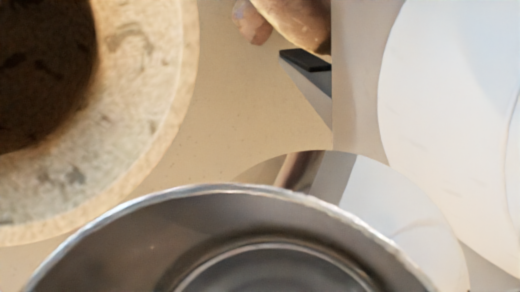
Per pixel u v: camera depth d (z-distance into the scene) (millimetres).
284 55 431
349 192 155
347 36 319
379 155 307
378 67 301
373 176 172
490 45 225
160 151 305
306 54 427
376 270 117
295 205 97
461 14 237
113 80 319
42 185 306
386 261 102
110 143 310
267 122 449
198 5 437
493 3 230
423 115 242
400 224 154
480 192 227
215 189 96
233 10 430
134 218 100
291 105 452
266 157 450
